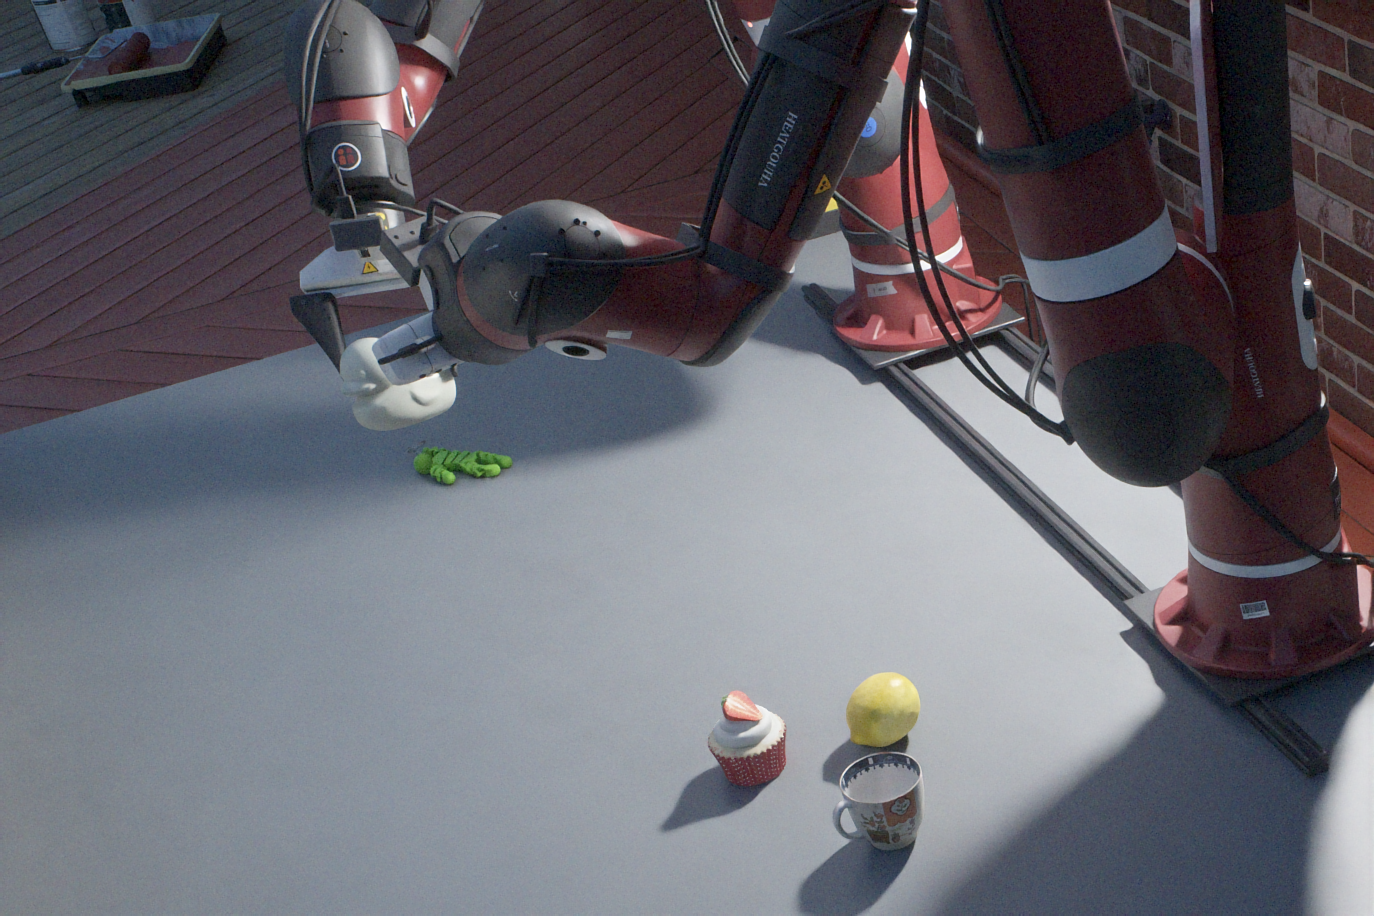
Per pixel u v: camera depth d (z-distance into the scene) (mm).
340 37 1593
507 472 2165
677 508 2052
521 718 1764
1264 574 1613
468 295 1371
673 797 1641
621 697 1773
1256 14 1356
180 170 5504
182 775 1751
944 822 1572
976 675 1737
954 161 4806
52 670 1927
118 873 1642
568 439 2215
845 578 1898
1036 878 1503
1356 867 1471
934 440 2111
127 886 1626
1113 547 1888
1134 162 1239
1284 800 1546
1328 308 3378
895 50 1344
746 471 2103
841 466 2087
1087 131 1209
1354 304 3284
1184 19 3485
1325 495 1598
